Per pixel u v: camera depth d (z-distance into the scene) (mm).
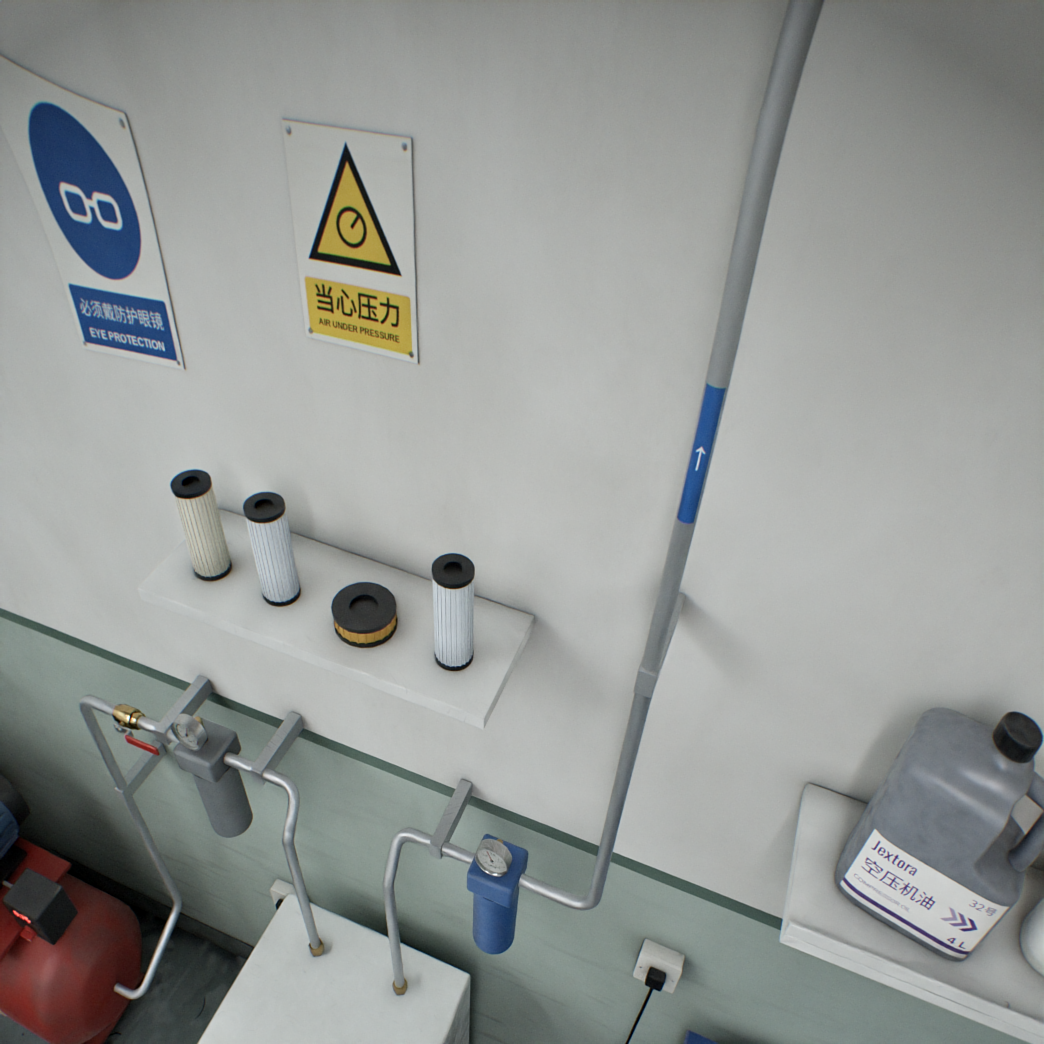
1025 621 807
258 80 758
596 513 943
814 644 940
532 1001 1910
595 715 1167
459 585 917
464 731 1320
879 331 689
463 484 993
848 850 956
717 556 915
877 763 1017
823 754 1044
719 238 694
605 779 1254
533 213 746
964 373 681
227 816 1530
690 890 1357
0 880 1930
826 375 736
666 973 1502
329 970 1708
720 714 1070
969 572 801
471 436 943
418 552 1098
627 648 1059
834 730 1011
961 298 645
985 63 572
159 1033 2405
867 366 714
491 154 722
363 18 690
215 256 912
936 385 697
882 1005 1351
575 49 641
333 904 2009
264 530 988
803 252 673
